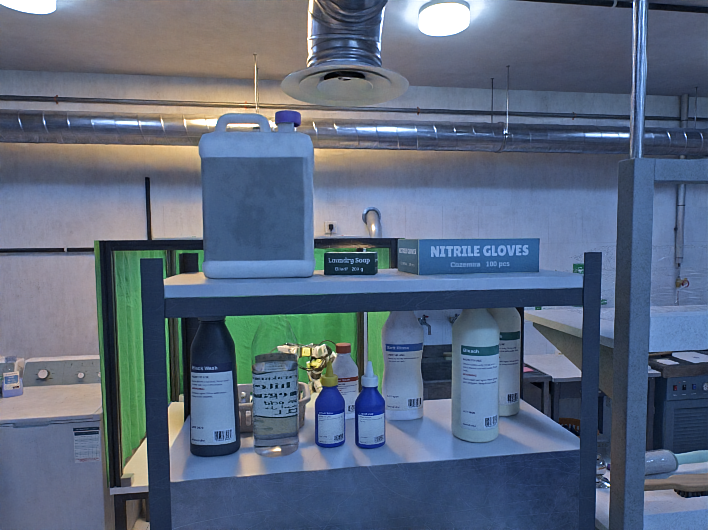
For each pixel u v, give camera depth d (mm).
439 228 3655
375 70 1518
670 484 958
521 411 977
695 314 833
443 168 3639
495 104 3667
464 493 773
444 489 768
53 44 2763
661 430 3405
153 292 683
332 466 747
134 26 2540
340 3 1404
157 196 3350
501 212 3720
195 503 711
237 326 2815
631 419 816
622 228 817
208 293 697
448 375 3575
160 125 2901
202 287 696
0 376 2916
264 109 3419
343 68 1509
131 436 2115
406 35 2682
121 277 1987
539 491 793
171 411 2586
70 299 3309
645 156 3879
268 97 3418
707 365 3368
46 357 3040
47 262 3272
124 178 3311
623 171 812
